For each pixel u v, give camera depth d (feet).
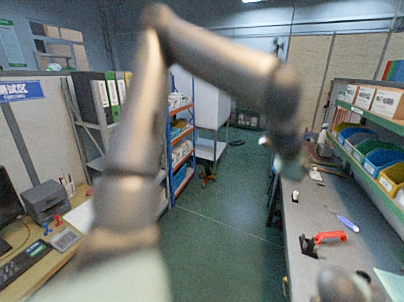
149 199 0.785
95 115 4.007
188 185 9.004
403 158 2.915
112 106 4.129
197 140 12.531
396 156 2.944
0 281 2.380
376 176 2.810
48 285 2.663
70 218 3.472
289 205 3.748
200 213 7.273
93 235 0.650
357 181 4.782
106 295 0.400
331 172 4.920
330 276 0.966
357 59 7.138
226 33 17.106
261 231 6.544
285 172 1.282
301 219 3.399
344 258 2.704
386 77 4.433
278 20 15.033
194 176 9.609
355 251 2.817
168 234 6.304
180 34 0.941
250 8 15.560
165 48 1.020
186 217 7.054
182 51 0.945
